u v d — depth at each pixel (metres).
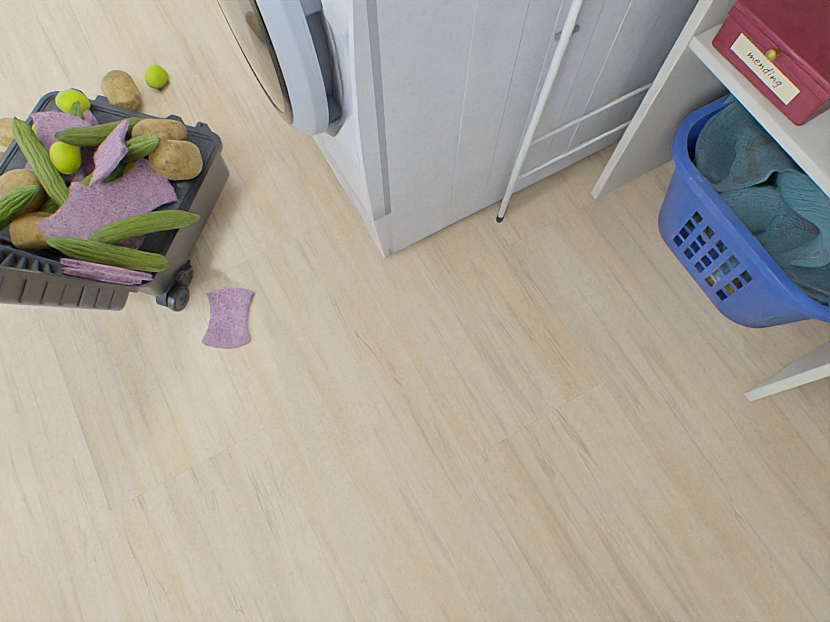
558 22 0.754
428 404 1.050
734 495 0.996
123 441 1.025
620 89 1.017
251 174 1.222
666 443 1.027
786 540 0.971
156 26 1.366
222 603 0.934
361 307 1.116
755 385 1.064
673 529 0.976
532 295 1.126
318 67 0.696
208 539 0.968
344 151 0.873
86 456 1.015
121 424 1.035
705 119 0.985
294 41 0.659
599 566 0.956
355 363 1.077
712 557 0.961
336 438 1.028
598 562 0.958
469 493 0.996
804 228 0.974
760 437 1.031
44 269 0.902
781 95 0.728
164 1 1.394
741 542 0.969
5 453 1.017
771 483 1.003
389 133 0.778
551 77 0.766
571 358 1.082
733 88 0.771
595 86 0.960
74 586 0.942
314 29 0.697
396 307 1.116
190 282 1.134
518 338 1.095
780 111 0.743
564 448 1.023
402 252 1.158
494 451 1.021
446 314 1.112
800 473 1.009
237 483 1.000
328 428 1.034
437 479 1.004
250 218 1.184
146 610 0.930
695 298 1.125
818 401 1.054
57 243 0.856
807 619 0.929
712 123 0.985
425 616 0.929
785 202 0.943
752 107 0.758
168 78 1.311
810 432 1.034
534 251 1.160
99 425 1.035
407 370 1.072
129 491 0.995
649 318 1.110
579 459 1.016
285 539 0.969
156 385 1.061
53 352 1.082
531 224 1.182
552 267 1.148
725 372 1.073
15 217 0.948
